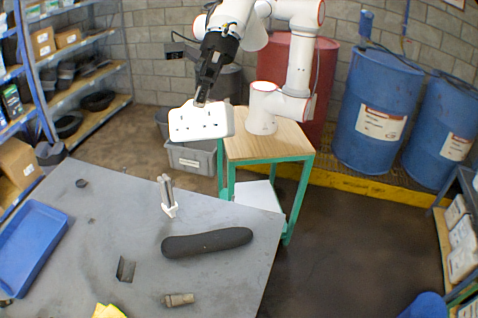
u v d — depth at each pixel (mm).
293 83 977
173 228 654
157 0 2154
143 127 2641
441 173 1588
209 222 672
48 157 1650
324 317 1186
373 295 1251
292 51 911
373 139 1664
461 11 1217
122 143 2423
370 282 1324
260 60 1710
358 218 1725
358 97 1596
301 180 1207
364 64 1451
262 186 1635
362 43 1496
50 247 550
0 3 1198
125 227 649
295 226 1695
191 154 1971
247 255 595
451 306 924
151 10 2243
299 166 1935
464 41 1384
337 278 1374
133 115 2849
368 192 1866
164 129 2308
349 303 1235
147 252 594
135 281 530
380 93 1454
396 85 1364
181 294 490
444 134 1437
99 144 2416
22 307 417
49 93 1844
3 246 536
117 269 520
